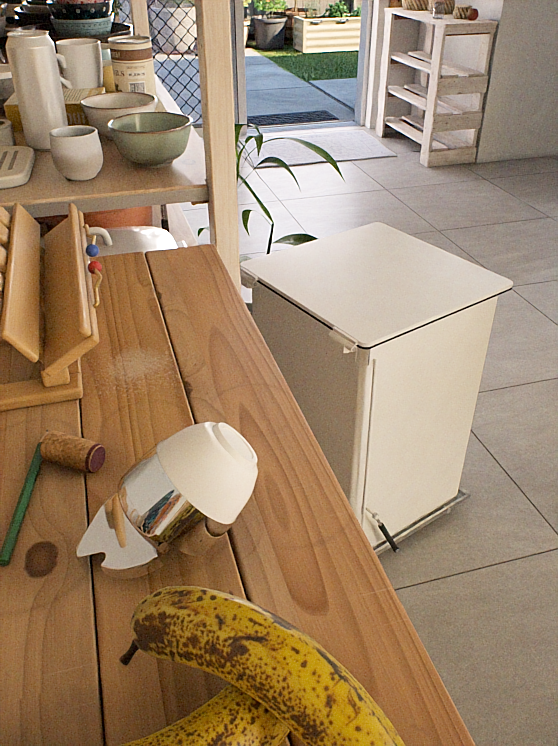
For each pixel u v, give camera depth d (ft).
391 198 11.410
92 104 3.490
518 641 4.424
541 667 4.271
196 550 1.359
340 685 0.981
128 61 3.856
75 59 3.952
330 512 1.556
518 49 12.016
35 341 1.826
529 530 5.224
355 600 1.355
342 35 23.776
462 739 1.126
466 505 5.448
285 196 11.505
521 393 6.728
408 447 4.548
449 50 13.320
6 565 1.431
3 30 5.833
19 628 1.304
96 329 1.833
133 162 3.150
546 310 8.146
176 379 2.006
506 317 8.006
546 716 4.009
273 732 1.058
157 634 1.106
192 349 2.145
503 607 4.642
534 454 5.963
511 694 4.123
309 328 4.162
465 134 13.246
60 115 3.233
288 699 0.984
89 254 2.217
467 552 5.045
